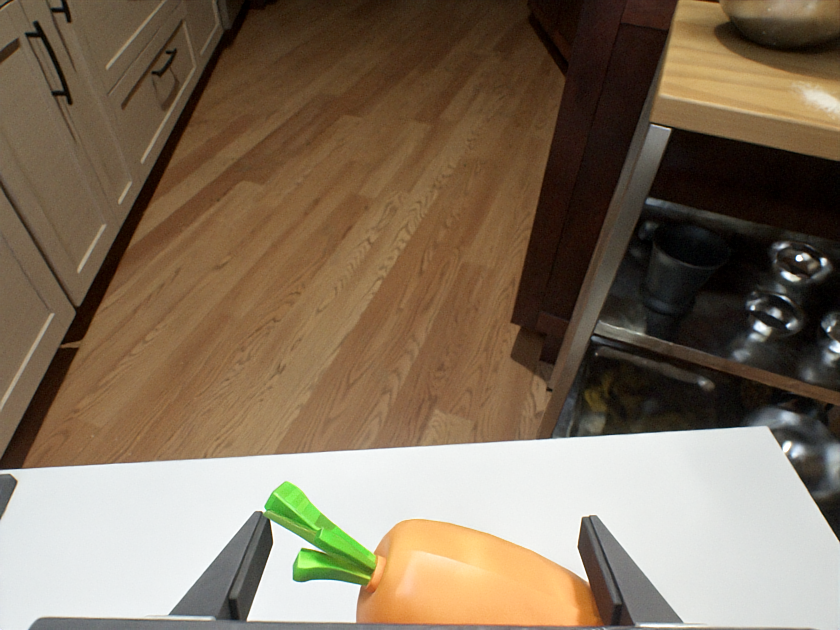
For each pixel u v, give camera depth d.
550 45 3.096
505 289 1.609
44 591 0.332
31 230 1.169
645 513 0.383
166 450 1.194
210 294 1.548
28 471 0.388
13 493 0.376
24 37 1.147
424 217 1.853
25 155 1.155
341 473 0.396
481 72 2.775
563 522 0.376
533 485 0.395
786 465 0.414
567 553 0.361
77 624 0.088
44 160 1.222
